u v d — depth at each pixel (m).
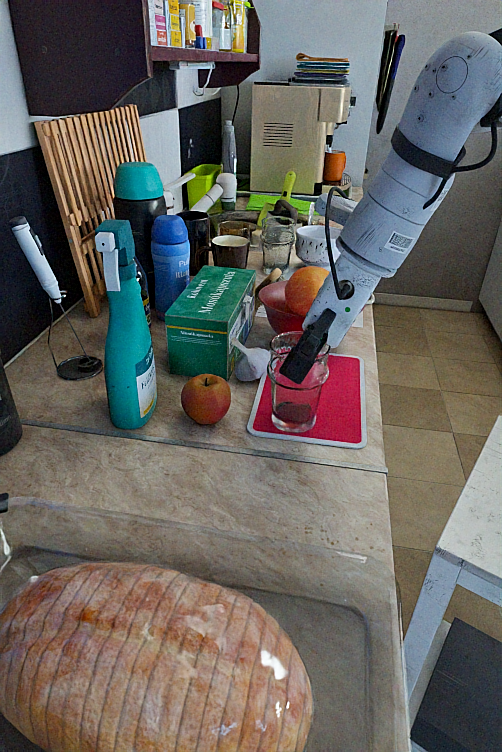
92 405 0.722
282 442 0.663
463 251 3.049
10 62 0.738
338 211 0.550
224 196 1.352
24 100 0.779
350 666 0.419
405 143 0.456
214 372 0.780
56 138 0.809
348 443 0.659
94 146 0.931
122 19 0.701
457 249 3.049
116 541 0.521
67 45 0.730
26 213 0.817
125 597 0.355
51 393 0.745
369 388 0.778
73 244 0.887
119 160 1.105
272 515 0.556
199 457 0.634
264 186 1.824
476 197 2.880
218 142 2.022
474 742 0.958
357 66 1.834
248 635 0.345
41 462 0.619
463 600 1.488
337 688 0.404
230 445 0.655
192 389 0.654
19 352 0.837
